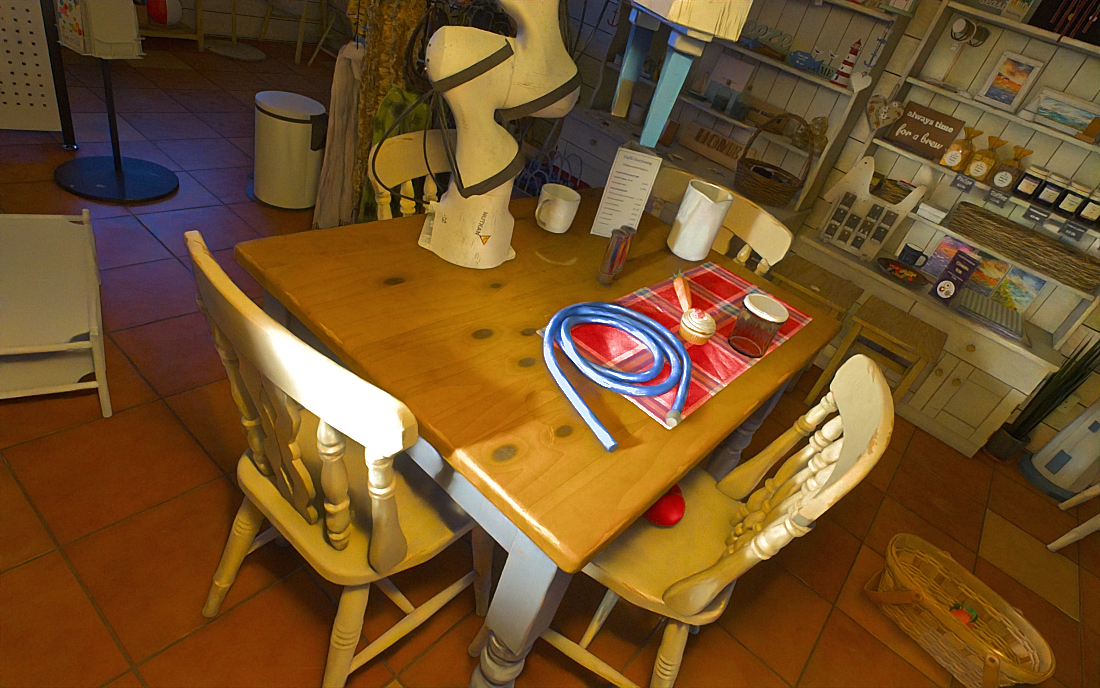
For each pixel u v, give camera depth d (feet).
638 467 2.697
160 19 12.460
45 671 3.537
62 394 5.100
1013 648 5.352
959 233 8.221
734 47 9.309
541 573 2.537
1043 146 7.961
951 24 8.175
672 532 3.813
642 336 3.550
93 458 4.711
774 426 7.762
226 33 14.346
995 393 8.011
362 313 3.031
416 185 7.039
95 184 7.640
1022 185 7.718
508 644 2.848
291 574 4.422
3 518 4.160
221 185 8.691
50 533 4.173
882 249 9.460
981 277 8.720
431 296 3.336
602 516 2.406
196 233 2.633
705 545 3.804
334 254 3.398
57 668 3.565
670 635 3.580
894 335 7.466
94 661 3.645
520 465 2.502
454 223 3.618
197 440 5.120
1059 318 8.376
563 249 4.315
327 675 3.366
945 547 6.784
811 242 8.810
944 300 8.133
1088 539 7.722
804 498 2.974
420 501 3.457
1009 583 6.598
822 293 7.921
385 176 4.190
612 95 11.354
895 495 7.307
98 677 3.586
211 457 5.025
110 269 6.548
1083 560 7.326
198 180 8.619
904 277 8.550
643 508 2.547
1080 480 8.165
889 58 8.695
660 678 3.688
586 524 2.349
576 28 11.643
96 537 4.235
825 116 9.420
